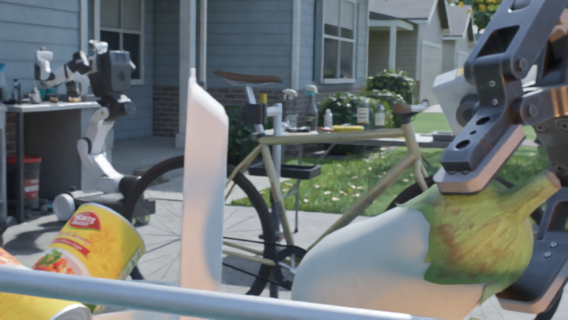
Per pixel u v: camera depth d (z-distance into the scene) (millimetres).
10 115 6471
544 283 323
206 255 551
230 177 3036
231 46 11105
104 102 5971
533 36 320
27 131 6636
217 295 265
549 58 355
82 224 714
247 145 9508
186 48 9587
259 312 257
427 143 4769
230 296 263
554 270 327
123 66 5853
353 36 13765
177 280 4319
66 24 7162
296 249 2981
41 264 691
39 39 6792
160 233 5545
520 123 316
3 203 5657
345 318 248
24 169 5967
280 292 4125
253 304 258
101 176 5940
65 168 6543
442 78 439
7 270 292
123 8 10603
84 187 6552
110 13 10295
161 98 11522
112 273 705
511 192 305
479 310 3878
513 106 316
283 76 10889
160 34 11452
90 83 5875
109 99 5839
